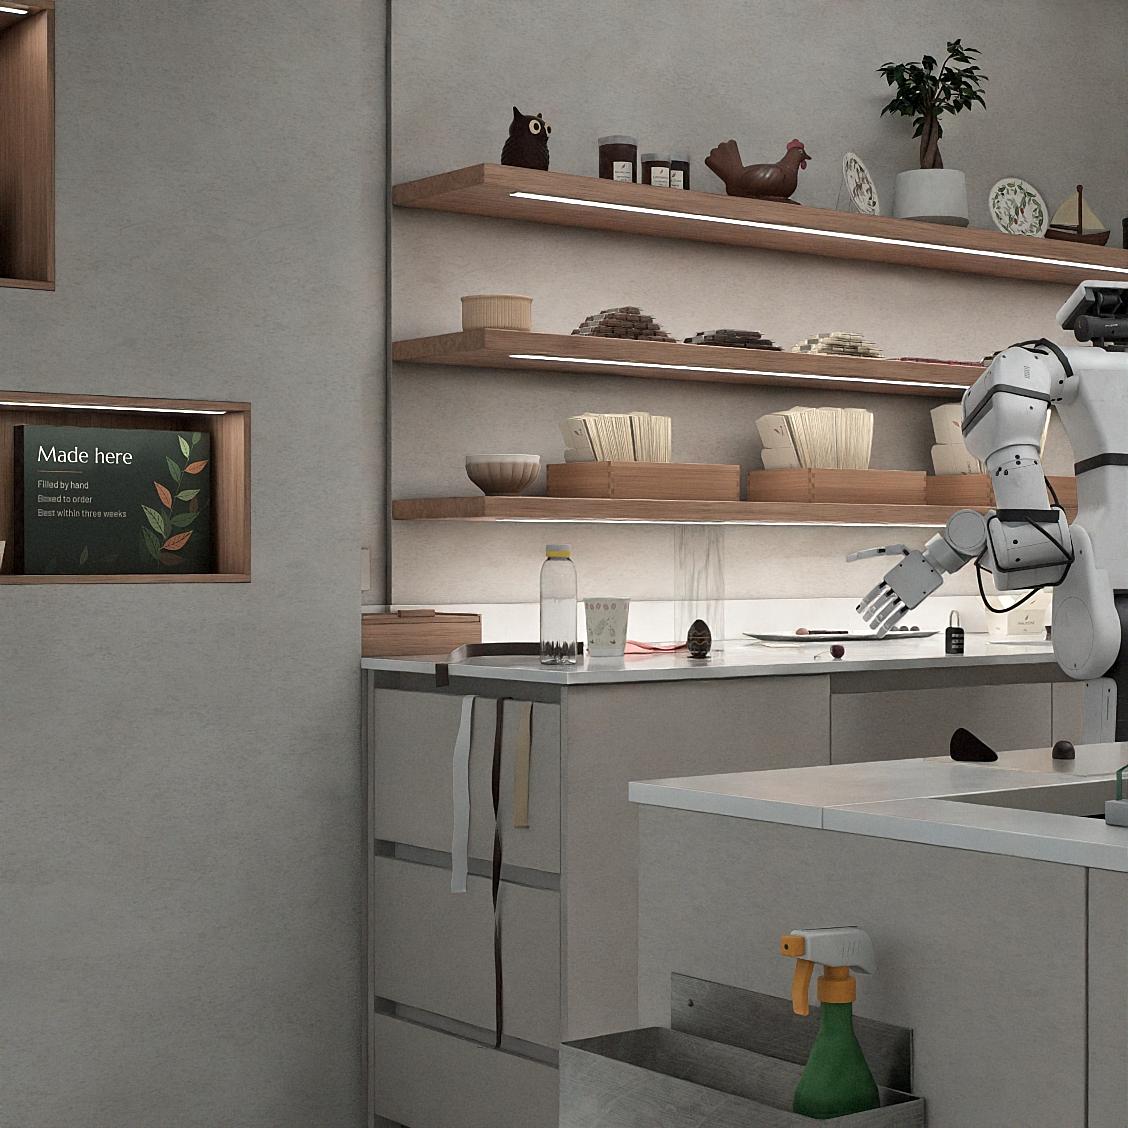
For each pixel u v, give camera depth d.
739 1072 2.020
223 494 3.887
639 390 4.685
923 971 1.844
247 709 3.834
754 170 4.634
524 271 4.497
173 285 3.745
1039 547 3.583
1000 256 4.997
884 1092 1.871
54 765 3.614
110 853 3.676
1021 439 3.604
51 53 3.605
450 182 4.133
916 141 5.204
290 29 3.884
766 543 4.912
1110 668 3.690
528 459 4.230
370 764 3.976
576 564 4.582
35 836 3.594
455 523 4.394
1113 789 2.184
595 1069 1.996
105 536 3.754
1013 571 3.610
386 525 4.317
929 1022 1.838
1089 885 1.702
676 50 4.746
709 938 2.064
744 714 3.732
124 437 3.777
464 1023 3.818
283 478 3.877
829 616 5.014
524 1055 3.621
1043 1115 1.740
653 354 4.294
